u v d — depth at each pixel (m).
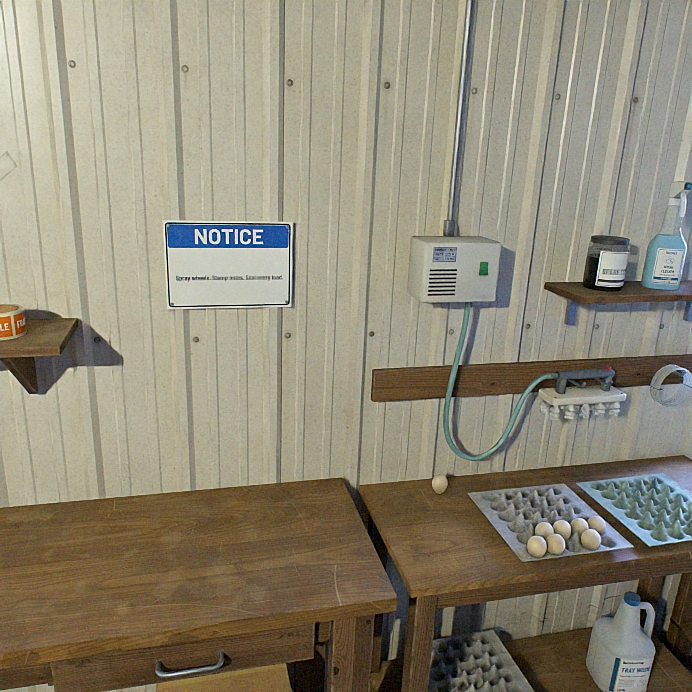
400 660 1.947
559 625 2.143
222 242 1.451
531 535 1.503
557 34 1.491
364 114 1.447
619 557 1.472
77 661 1.159
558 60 1.530
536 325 1.747
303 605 1.234
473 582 1.369
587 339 1.783
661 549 1.509
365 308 1.591
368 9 1.381
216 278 1.473
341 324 1.609
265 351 1.575
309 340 1.602
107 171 1.366
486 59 1.488
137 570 1.315
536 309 1.734
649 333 1.837
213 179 1.424
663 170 1.690
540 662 1.961
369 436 1.732
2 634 1.132
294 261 1.528
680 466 1.925
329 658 1.333
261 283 1.503
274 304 1.527
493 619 2.060
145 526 1.466
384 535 1.521
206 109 1.372
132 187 1.389
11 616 1.175
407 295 1.628
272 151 1.418
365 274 1.562
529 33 1.493
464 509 1.644
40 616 1.178
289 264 1.505
